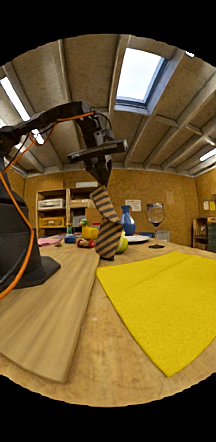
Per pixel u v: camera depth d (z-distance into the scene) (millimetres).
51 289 140
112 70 492
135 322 85
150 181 3059
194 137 1484
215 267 152
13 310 73
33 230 189
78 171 2915
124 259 315
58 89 699
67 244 601
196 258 224
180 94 669
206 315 59
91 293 151
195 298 96
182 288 128
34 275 162
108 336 69
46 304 102
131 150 2234
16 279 93
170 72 311
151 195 3047
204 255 236
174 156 2341
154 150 2287
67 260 290
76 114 166
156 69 419
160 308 100
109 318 96
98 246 325
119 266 259
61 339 55
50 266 215
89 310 111
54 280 170
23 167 2535
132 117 1379
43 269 194
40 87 560
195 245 2933
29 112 859
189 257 231
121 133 1823
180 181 3150
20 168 2396
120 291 148
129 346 55
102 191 293
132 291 143
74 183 2897
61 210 2728
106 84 733
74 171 2907
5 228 168
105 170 258
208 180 2576
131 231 758
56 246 541
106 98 991
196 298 95
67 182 2884
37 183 2816
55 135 1678
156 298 121
